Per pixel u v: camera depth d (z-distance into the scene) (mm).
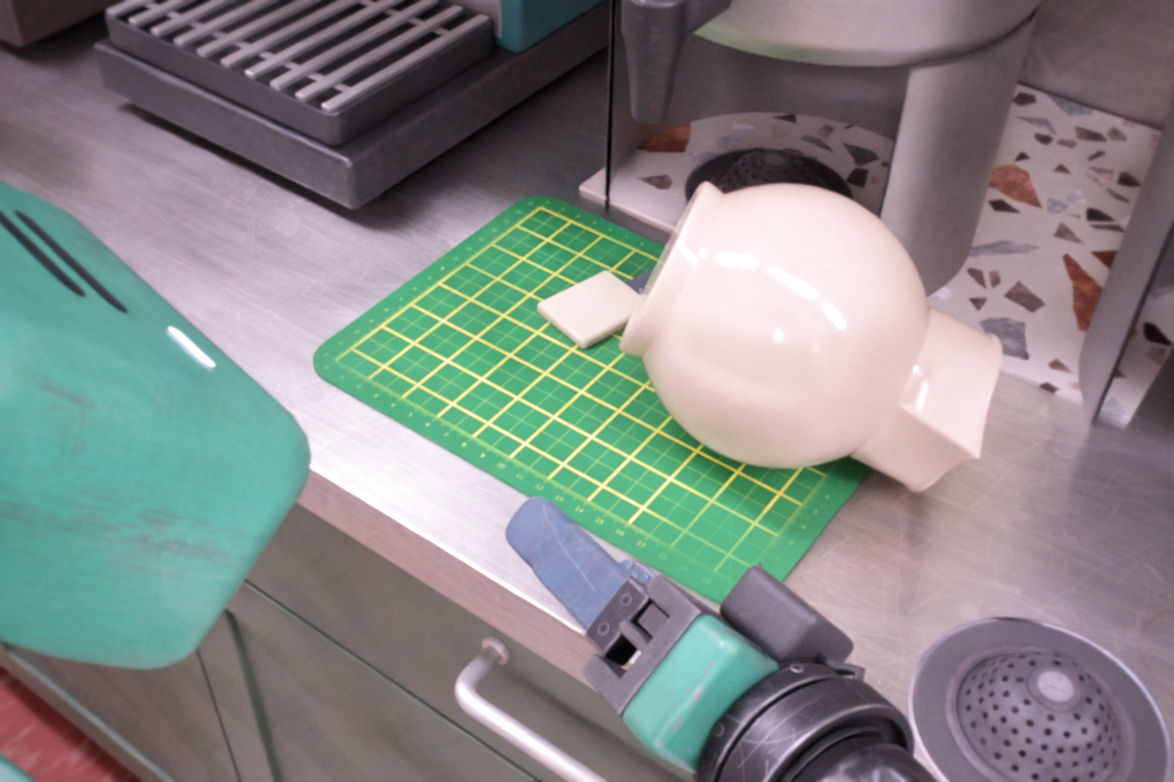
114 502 171
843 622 599
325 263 793
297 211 833
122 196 841
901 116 668
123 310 192
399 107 827
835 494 655
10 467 156
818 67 903
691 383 597
